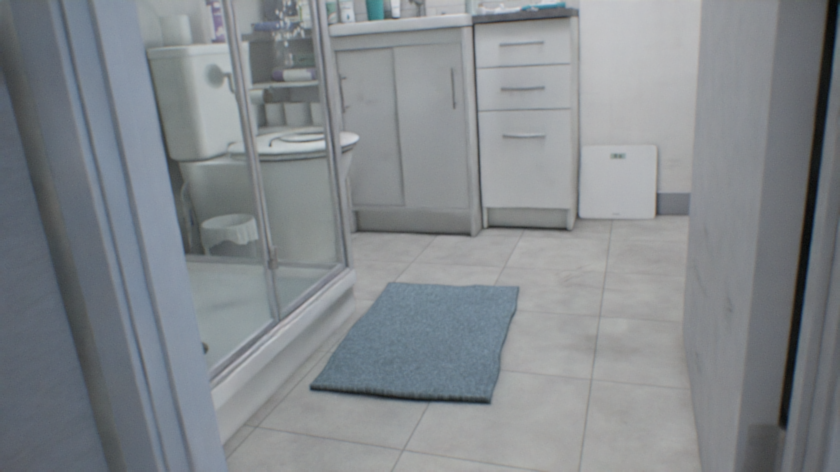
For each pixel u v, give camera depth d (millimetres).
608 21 2394
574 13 2221
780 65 616
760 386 722
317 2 1560
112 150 802
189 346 956
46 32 727
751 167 716
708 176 1124
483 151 2403
